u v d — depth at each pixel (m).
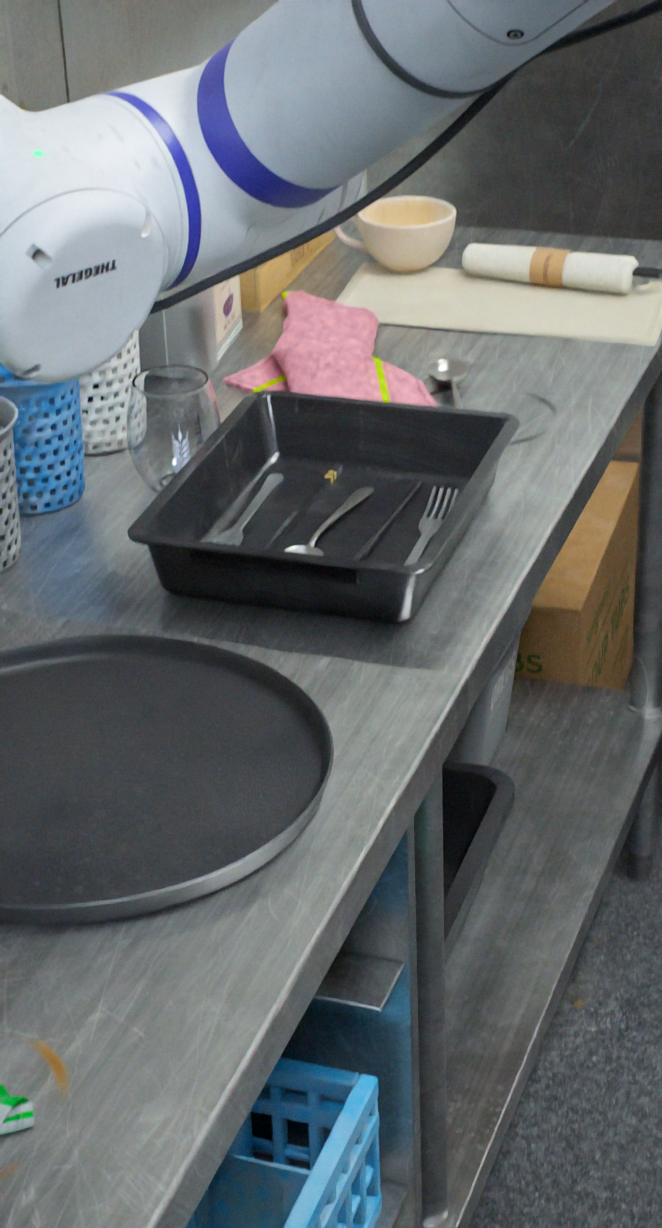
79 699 1.722
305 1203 1.758
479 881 2.557
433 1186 2.106
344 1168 1.832
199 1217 1.837
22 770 1.638
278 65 1.053
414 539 2.026
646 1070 2.711
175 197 1.108
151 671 1.754
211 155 1.111
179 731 1.677
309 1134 1.919
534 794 2.756
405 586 1.863
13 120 1.090
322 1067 1.893
